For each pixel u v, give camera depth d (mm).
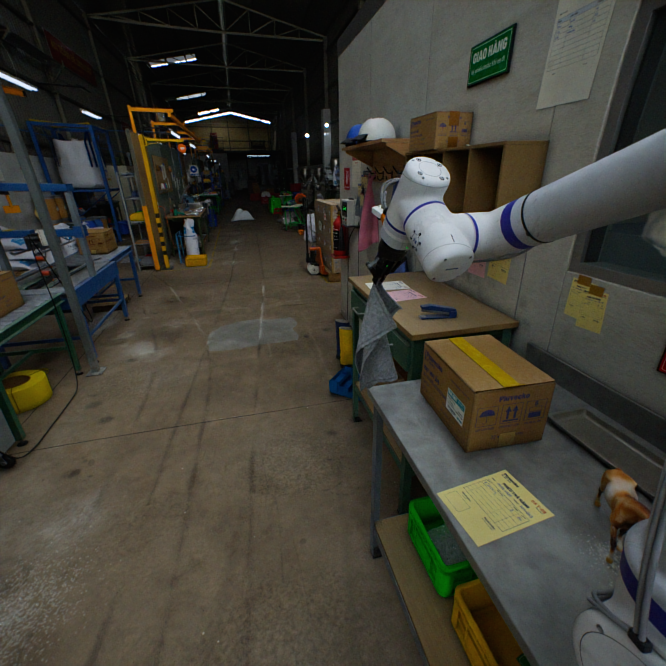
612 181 513
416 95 2109
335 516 1819
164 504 1897
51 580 1570
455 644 1178
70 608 1470
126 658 1317
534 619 643
